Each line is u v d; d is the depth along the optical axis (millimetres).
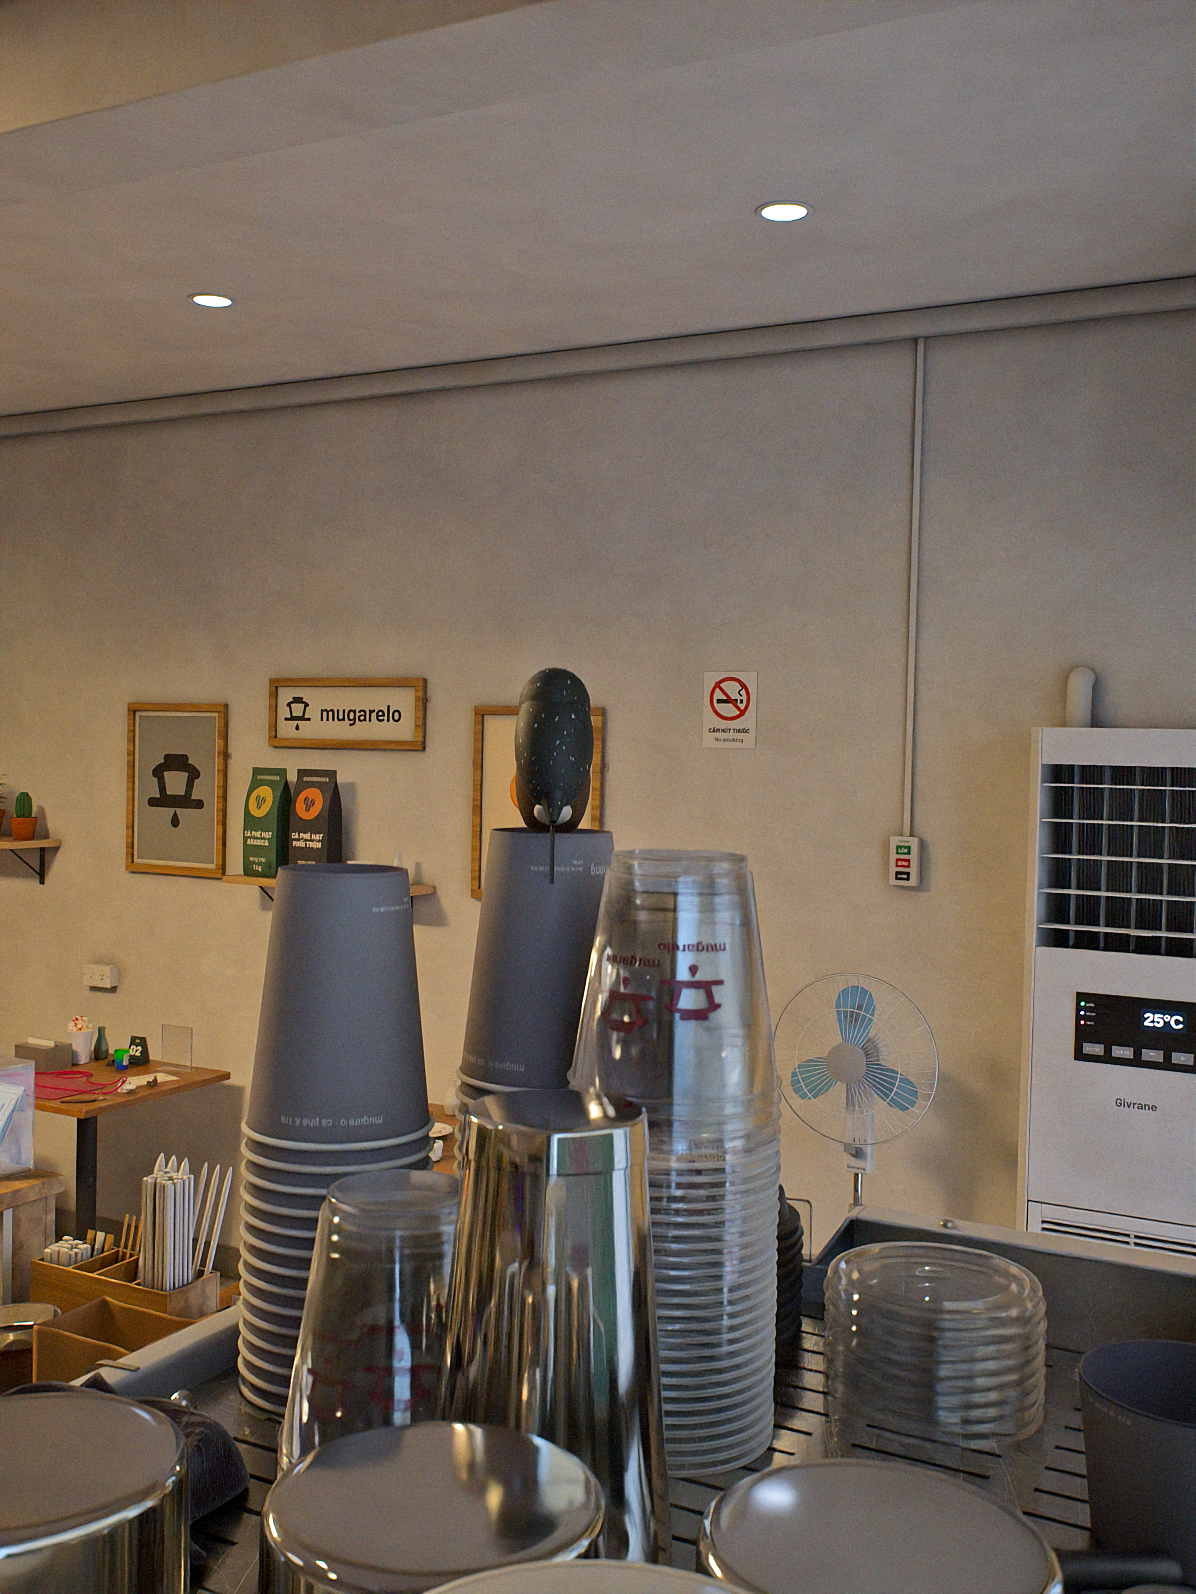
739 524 3947
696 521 4004
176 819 4866
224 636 4772
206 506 4798
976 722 3666
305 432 4608
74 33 2108
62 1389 599
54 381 4639
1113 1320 758
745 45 1854
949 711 3697
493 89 1994
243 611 4734
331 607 4573
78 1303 2027
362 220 3144
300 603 4628
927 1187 3742
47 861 5157
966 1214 3698
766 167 2810
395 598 4462
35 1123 5205
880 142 2683
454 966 4387
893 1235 810
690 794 4026
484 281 3540
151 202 3066
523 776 705
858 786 3808
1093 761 3240
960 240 3185
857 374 3791
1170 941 3392
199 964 4844
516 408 4257
